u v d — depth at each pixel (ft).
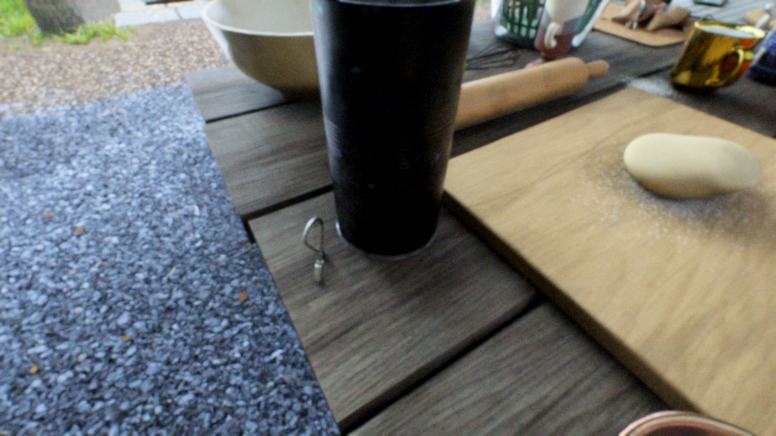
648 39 2.458
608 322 0.785
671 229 1.006
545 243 0.956
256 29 1.793
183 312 3.512
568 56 2.223
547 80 1.563
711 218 1.043
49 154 5.483
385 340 0.814
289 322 3.474
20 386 2.968
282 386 3.014
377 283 0.930
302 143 1.421
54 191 4.872
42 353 3.238
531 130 1.402
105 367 3.112
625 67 2.101
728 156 1.022
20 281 3.750
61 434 2.740
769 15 1.765
